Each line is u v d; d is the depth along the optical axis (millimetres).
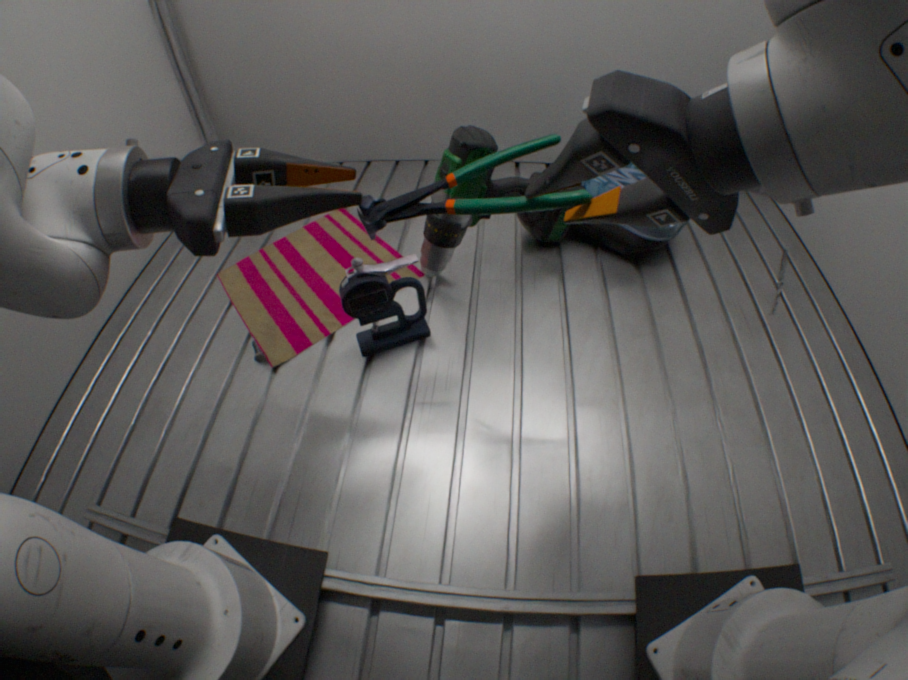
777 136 136
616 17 570
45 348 476
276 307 589
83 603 145
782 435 423
